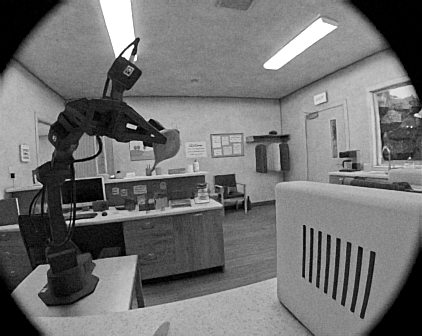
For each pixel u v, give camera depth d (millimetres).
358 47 2402
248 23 2015
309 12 1794
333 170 3612
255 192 4936
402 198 171
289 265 342
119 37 1983
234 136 4708
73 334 310
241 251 2558
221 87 3981
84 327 332
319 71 3308
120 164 4102
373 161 2817
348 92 3104
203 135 4520
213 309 383
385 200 181
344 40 2271
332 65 3049
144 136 299
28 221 1406
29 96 2457
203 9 1769
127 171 4146
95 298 600
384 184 329
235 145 4727
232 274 2041
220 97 4573
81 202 2011
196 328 335
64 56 2256
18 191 2019
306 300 299
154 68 2948
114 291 641
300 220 308
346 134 3246
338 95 3310
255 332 315
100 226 2281
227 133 4664
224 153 4668
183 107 4370
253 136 4478
